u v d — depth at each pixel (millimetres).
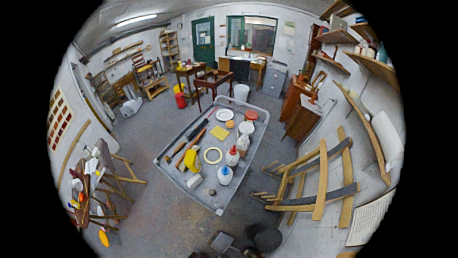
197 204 978
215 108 796
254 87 2748
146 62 2689
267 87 2357
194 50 3091
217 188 438
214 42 2564
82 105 397
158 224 727
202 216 888
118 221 508
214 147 576
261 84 2851
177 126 1736
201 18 1958
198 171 451
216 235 740
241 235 743
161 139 1544
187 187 432
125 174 1058
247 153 562
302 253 202
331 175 483
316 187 601
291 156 1386
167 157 500
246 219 873
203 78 1587
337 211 235
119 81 1967
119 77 2110
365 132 233
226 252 592
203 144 594
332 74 753
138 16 741
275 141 1569
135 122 1806
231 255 562
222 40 2424
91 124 643
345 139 413
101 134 873
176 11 1444
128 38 1485
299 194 761
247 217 889
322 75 1085
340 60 505
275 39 1824
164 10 1095
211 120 720
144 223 676
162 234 648
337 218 197
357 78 286
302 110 1033
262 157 1391
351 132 389
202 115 748
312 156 750
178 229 741
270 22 1486
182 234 706
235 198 1043
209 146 586
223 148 580
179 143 592
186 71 1531
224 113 763
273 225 790
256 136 638
